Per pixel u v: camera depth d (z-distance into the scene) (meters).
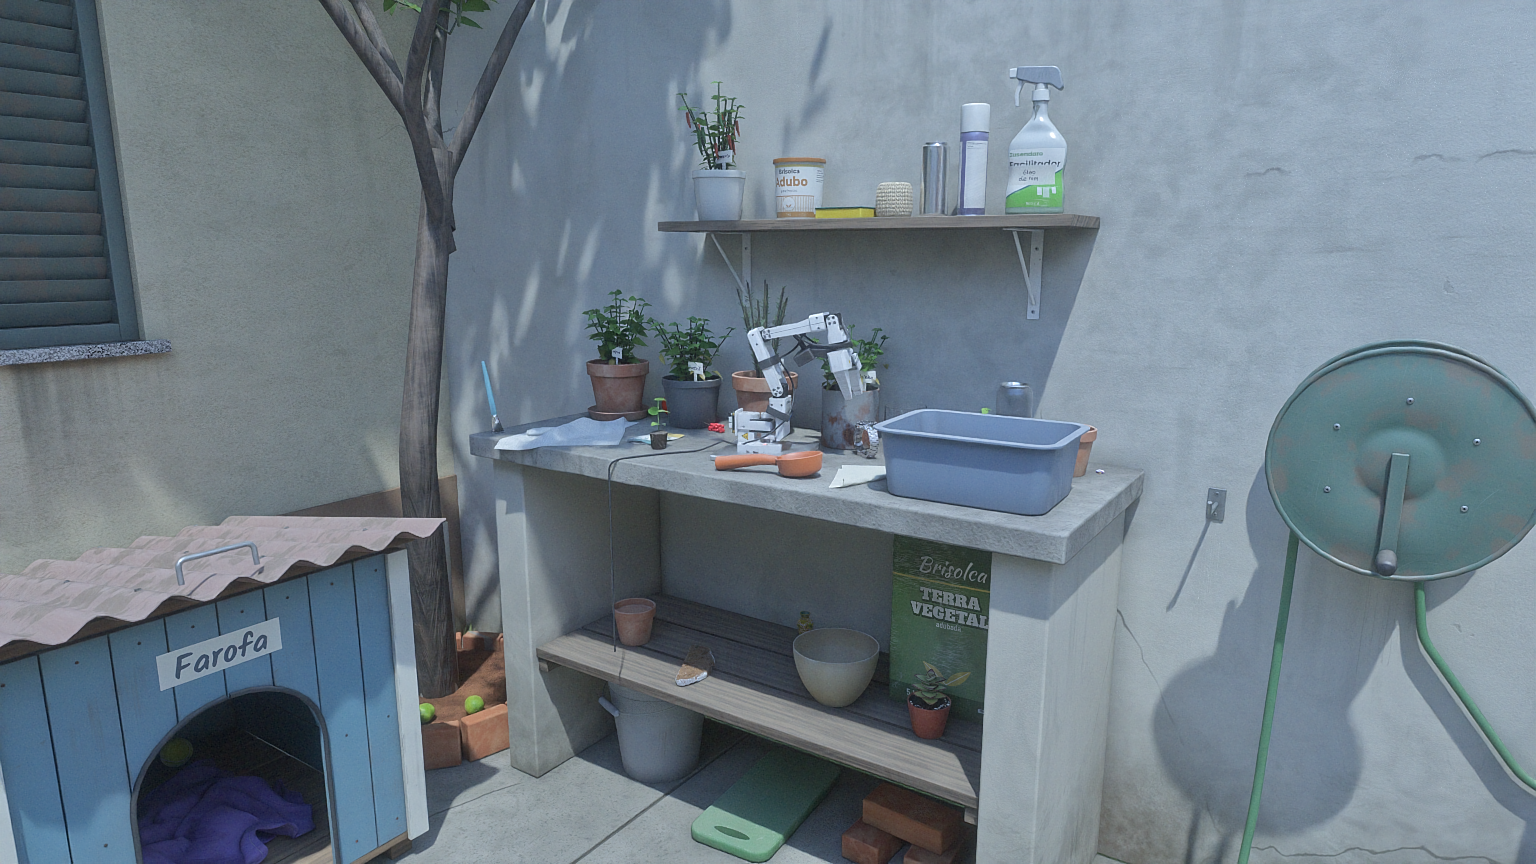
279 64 2.413
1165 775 1.882
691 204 2.310
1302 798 1.745
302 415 2.572
